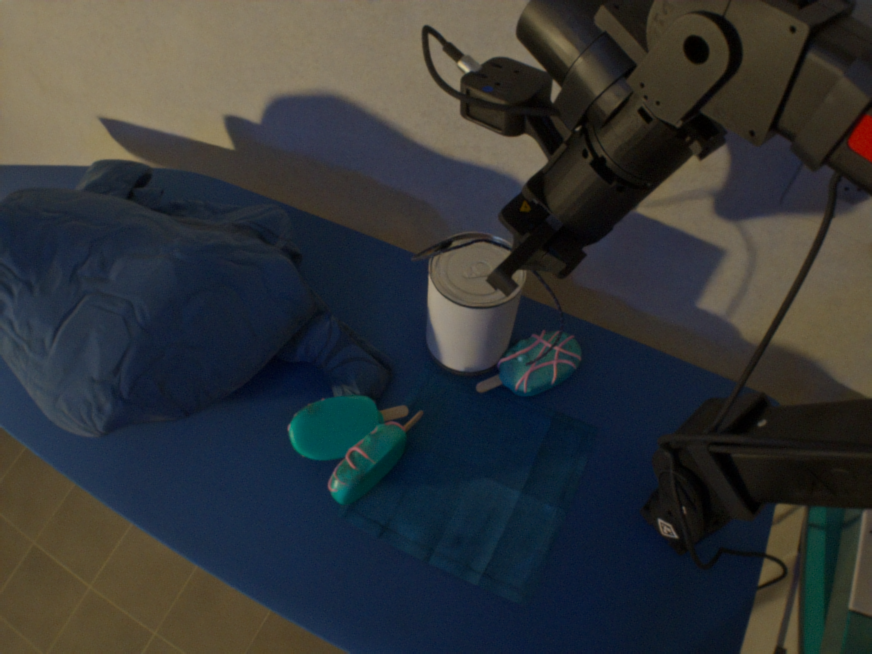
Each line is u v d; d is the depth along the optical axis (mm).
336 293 633
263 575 473
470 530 499
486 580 475
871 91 192
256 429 546
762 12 208
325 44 577
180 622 1236
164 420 503
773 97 226
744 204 502
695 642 446
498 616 460
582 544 494
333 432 512
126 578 1282
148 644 1202
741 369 658
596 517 507
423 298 632
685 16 230
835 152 219
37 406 548
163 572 1297
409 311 623
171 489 510
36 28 754
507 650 445
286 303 528
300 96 648
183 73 700
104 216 537
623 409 566
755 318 593
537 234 374
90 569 1286
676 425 557
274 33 592
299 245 668
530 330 613
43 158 1060
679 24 235
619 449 543
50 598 1237
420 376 580
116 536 1336
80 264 506
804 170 440
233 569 474
